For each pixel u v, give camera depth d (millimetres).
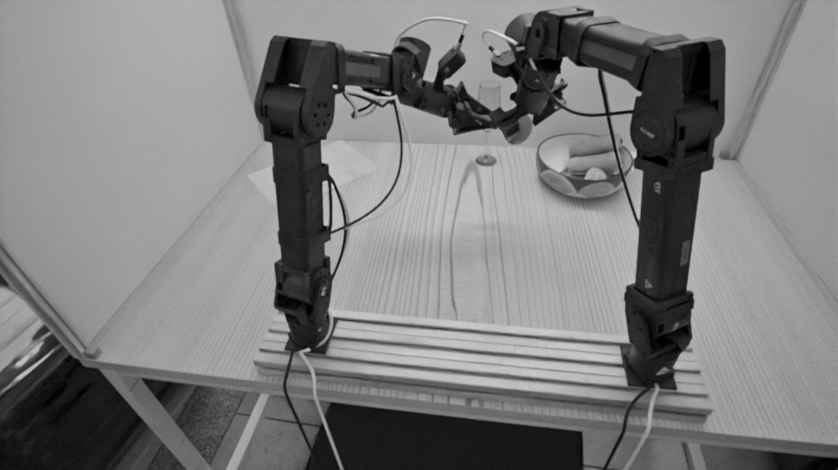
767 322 798
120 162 861
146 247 943
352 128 1343
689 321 623
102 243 832
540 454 1488
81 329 798
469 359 717
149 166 936
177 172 1022
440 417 1602
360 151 1317
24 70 668
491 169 1217
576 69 1142
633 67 525
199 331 830
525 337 754
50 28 703
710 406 640
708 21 1029
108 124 827
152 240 959
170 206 1007
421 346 746
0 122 640
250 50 1233
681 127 497
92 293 817
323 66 555
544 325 813
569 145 1213
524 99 788
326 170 631
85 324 806
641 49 508
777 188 1026
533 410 690
